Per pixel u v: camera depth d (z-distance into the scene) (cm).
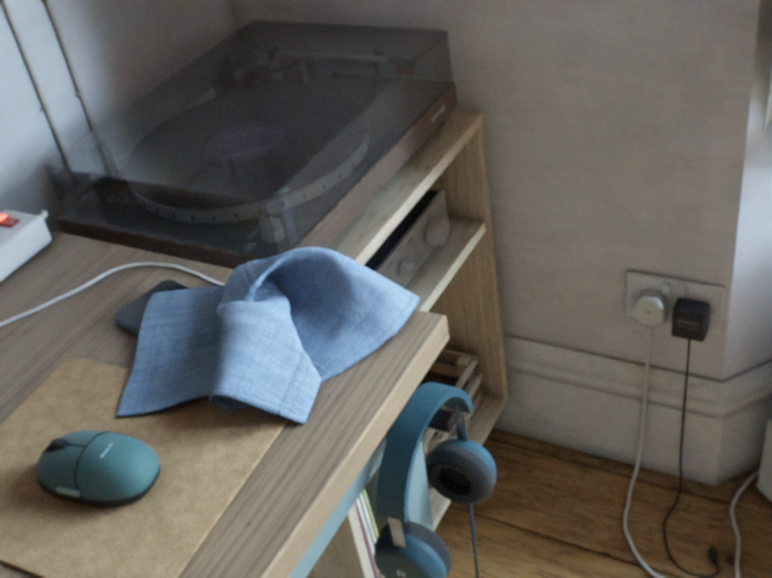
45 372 81.1
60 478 66.5
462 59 127.1
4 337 86.4
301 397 71.8
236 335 73.0
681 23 109.3
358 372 75.0
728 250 125.2
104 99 121.4
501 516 152.1
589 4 113.4
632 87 117.5
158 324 82.2
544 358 152.5
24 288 92.7
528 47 121.1
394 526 81.1
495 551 146.7
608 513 149.3
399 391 73.5
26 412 76.6
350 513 112.7
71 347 83.5
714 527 144.0
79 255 96.3
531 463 160.3
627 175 125.7
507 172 135.1
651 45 112.8
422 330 78.1
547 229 138.0
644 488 152.3
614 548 143.7
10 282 94.1
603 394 149.8
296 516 63.8
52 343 84.4
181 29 131.9
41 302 90.2
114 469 65.3
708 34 108.6
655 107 117.6
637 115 119.5
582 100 122.0
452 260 128.9
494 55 124.3
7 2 105.2
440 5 123.5
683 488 151.1
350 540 115.9
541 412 159.6
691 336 131.9
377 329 77.3
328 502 66.1
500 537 148.7
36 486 69.4
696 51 110.5
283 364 72.5
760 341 138.0
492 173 136.6
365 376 74.5
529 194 135.6
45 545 64.5
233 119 115.5
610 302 140.7
